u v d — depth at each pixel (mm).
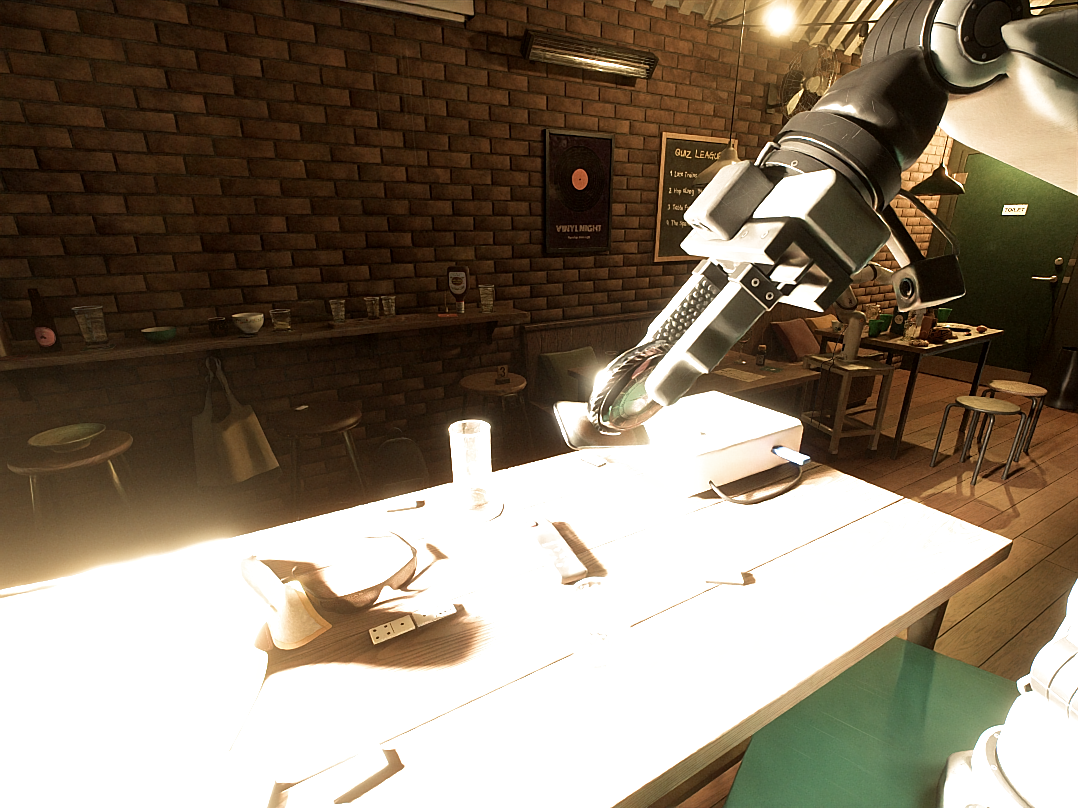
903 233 277
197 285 2193
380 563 720
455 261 2723
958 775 553
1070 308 4204
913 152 256
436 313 2676
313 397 2559
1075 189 319
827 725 659
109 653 487
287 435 1889
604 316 3268
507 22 2511
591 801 420
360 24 2214
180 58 1963
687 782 1111
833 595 652
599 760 453
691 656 561
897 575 688
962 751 579
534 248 2923
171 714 497
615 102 2913
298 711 501
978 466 2951
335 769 439
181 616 506
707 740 470
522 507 861
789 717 670
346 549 752
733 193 264
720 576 676
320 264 2404
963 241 4748
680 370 279
